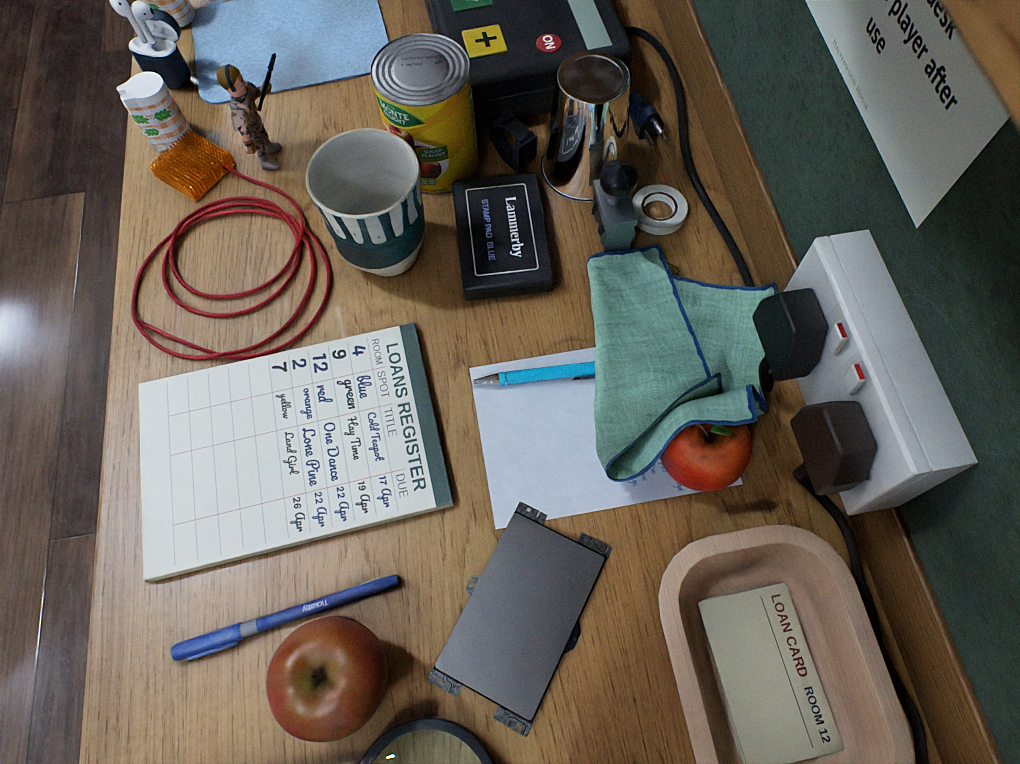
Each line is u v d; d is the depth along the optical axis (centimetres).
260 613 47.2
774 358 44.4
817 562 45.4
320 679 40.3
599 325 54.7
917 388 37.7
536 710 44.4
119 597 47.7
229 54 68.9
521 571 47.9
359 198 57.0
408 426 51.8
